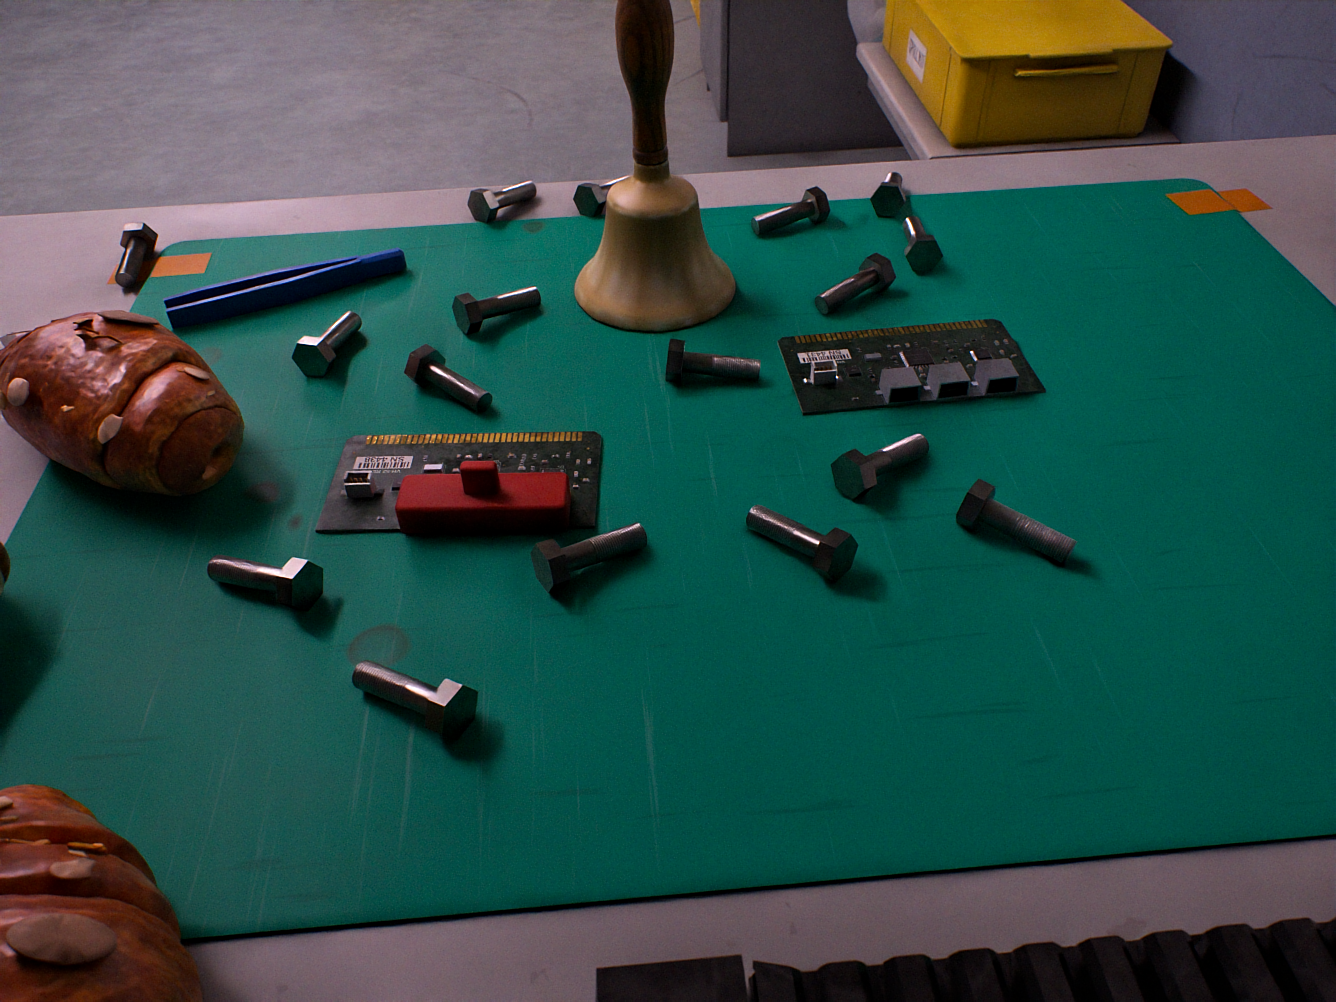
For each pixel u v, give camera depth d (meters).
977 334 0.514
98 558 0.417
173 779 0.341
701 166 2.647
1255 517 0.417
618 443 0.462
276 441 0.469
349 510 0.432
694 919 0.304
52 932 0.244
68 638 0.387
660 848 0.319
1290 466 0.439
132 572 0.411
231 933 0.303
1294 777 0.331
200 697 0.365
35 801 0.301
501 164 2.685
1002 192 0.626
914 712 0.353
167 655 0.379
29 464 0.465
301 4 3.672
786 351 0.508
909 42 1.661
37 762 0.347
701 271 0.530
